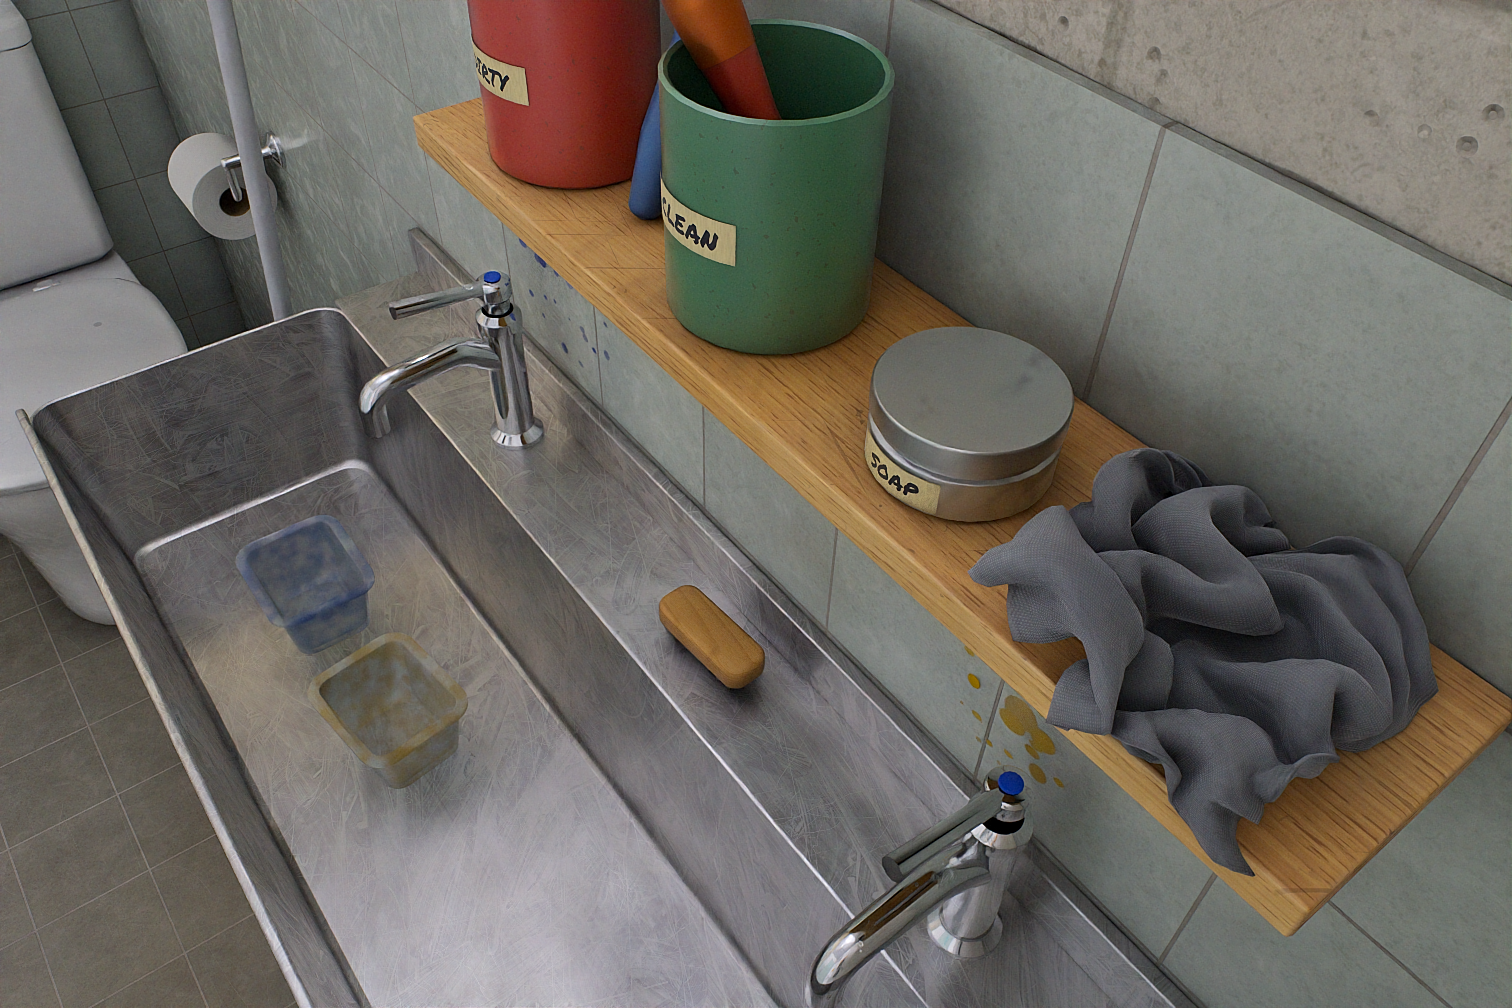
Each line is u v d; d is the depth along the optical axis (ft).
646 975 2.939
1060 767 2.179
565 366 3.364
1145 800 1.300
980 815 1.983
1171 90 1.415
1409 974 1.680
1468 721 1.329
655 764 3.003
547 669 3.427
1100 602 1.222
